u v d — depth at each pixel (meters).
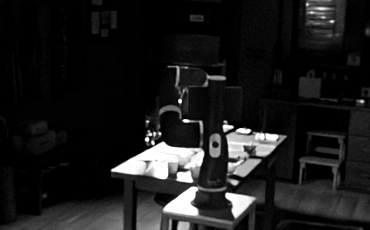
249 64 6.568
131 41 6.981
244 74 6.604
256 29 6.482
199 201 3.025
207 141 2.992
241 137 4.595
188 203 3.066
